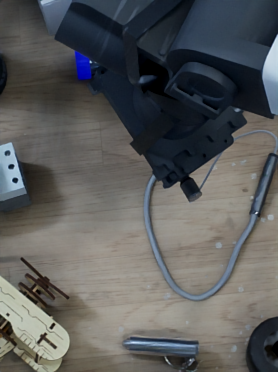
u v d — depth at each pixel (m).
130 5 0.634
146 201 0.975
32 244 0.971
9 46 1.041
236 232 0.966
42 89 1.024
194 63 0.588
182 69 0.594
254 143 0.994
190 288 0.950
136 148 0.751
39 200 0.985
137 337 0.917
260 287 0.948
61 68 1.030
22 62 1.034
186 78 0.597
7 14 1.053
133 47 0.629
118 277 0.957
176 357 0.930
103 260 0.963
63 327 0.944
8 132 1.010
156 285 0.953
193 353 0.901
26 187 0.980
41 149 1.003
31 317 0.889
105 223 0.975
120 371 0.928
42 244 0.971
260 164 0.987
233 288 0.948
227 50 0.572
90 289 0.954
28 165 0.998
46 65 1.032
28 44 1.041
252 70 0.567
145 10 0.629
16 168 0.945
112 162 0.995
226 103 0.603
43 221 0.978
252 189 0.979
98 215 0.978
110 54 0.656
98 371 0.929
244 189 0.979
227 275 0.947
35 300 0.915
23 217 0.980
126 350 0.934
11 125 1.012
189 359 0.923
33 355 0.919
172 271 0.956
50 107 1.017
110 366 0.930
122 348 0.935
